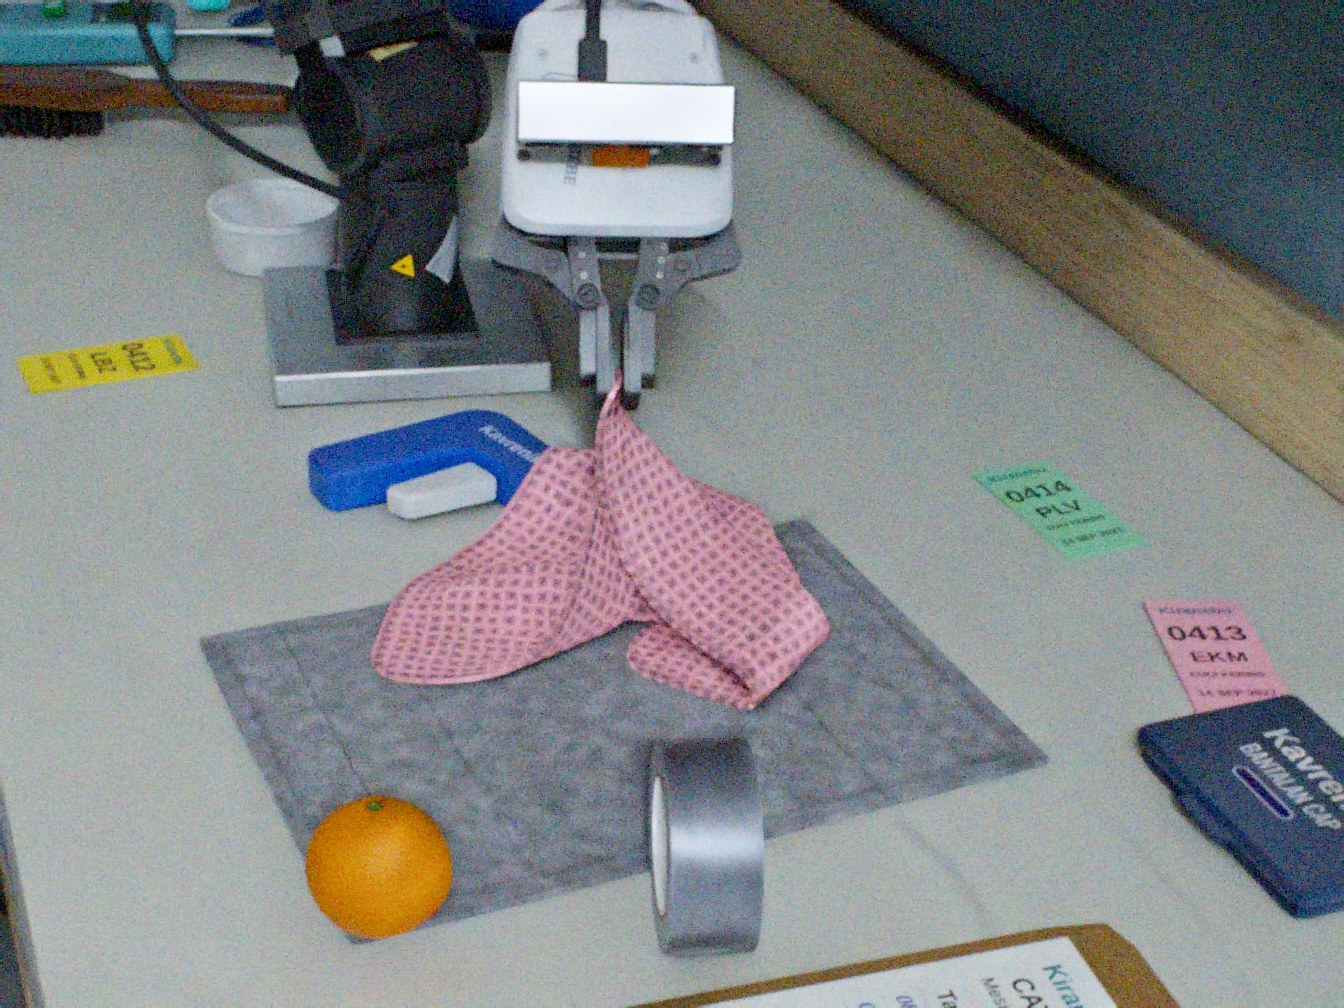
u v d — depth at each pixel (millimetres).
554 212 925
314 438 1110
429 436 1066
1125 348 1247
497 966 769
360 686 910
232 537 1021
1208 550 1048
